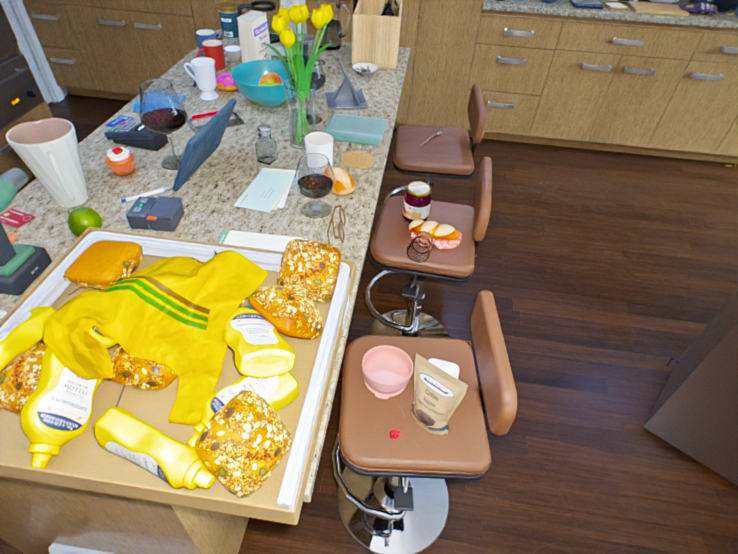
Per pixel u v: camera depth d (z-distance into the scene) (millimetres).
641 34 2862
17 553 1466
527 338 2164
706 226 2851
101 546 1242
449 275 1549
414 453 1068
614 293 2401
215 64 1912
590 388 1982
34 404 721
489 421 1012
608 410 1909
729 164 3409
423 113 3386
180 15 3179
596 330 2216
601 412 1901
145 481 732
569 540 1553
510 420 941
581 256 2602
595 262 2570
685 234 2785
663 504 1650
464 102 3290
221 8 2131
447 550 1516
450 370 1222
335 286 1056
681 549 1549
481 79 3169
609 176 3229
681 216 2917
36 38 3422
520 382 1989
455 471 1060
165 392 845
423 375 1020
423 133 2214
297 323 852
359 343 1288
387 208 1742
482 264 2522
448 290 2369
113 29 3301
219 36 2218
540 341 2154
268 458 704
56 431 728
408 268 1563
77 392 765
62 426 736
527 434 1818
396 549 1496
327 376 828
